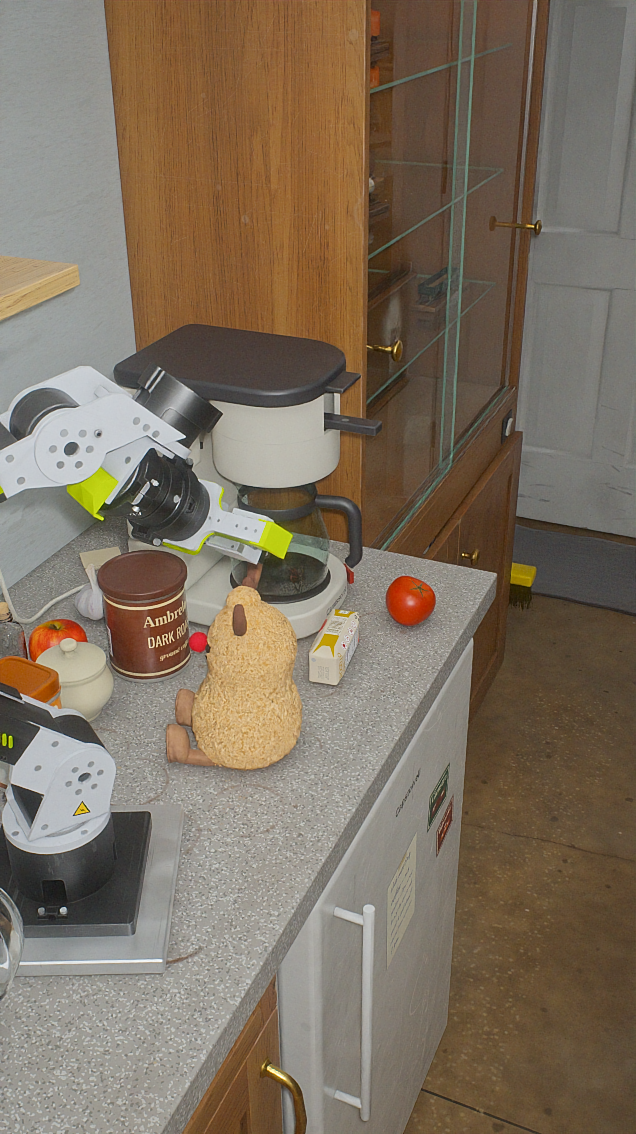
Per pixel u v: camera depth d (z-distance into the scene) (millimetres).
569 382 3386
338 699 1304
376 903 1332
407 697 1306
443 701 1447
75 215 1514
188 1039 908
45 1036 912
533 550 3468
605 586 3277
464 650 1517
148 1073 882
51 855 964
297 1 1375
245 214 1533
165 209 1580
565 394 3408
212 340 1390
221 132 1493
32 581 1546
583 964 2098
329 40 1381
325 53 1390
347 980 1279
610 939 2149
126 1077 879
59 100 1438
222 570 1486
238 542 932
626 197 3077
